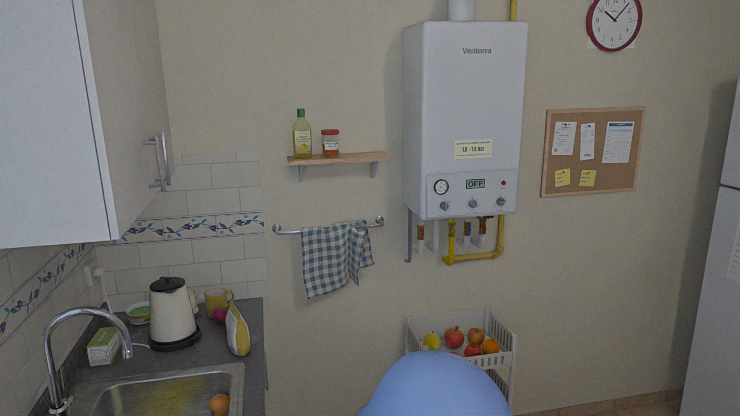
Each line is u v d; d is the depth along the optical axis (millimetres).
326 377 2313
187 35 1822
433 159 1840
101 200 1124
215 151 1948
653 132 2349
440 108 1796
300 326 2218
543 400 2627
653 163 2394
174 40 1817
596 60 2193
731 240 2191
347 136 2044
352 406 2384
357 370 2339
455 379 1297
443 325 2338
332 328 2254
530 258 2383
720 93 2373
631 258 2511
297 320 2208
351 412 2391
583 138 2260
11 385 1273
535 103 2184
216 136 1934
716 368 2313
